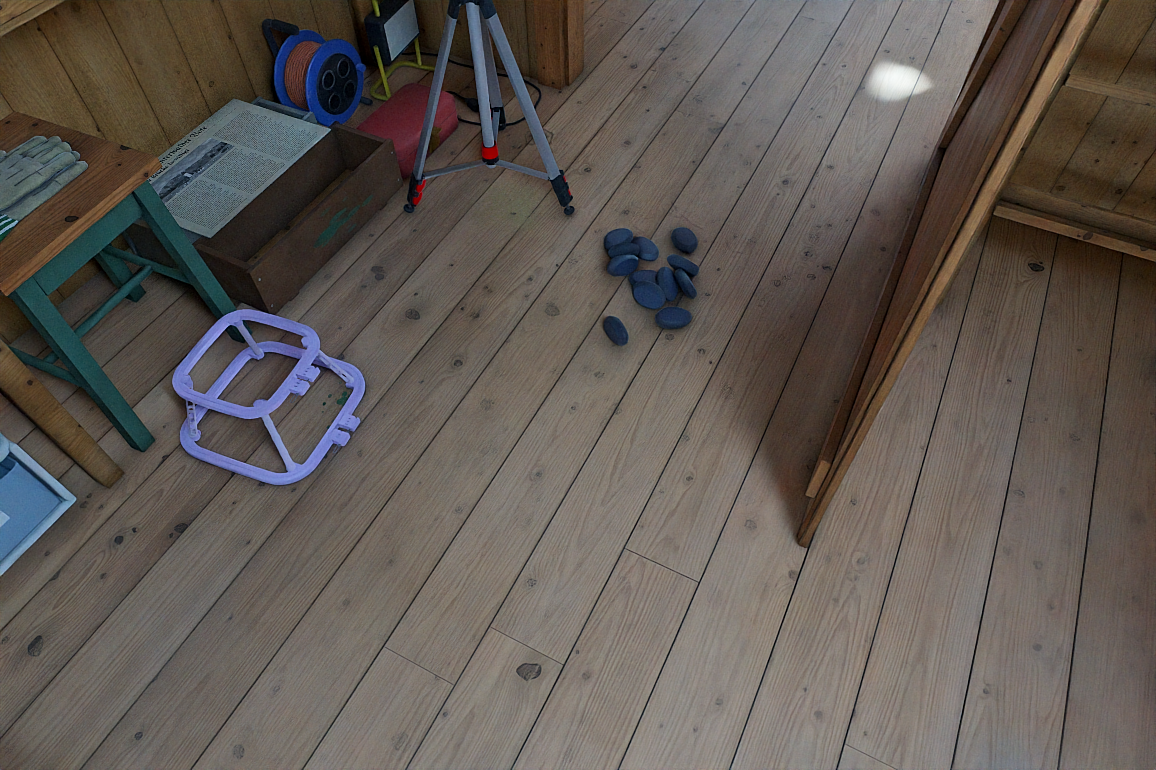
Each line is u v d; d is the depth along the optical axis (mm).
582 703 1206
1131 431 1501
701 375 1589
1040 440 1491
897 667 1236
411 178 1834
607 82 2228
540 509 1407
